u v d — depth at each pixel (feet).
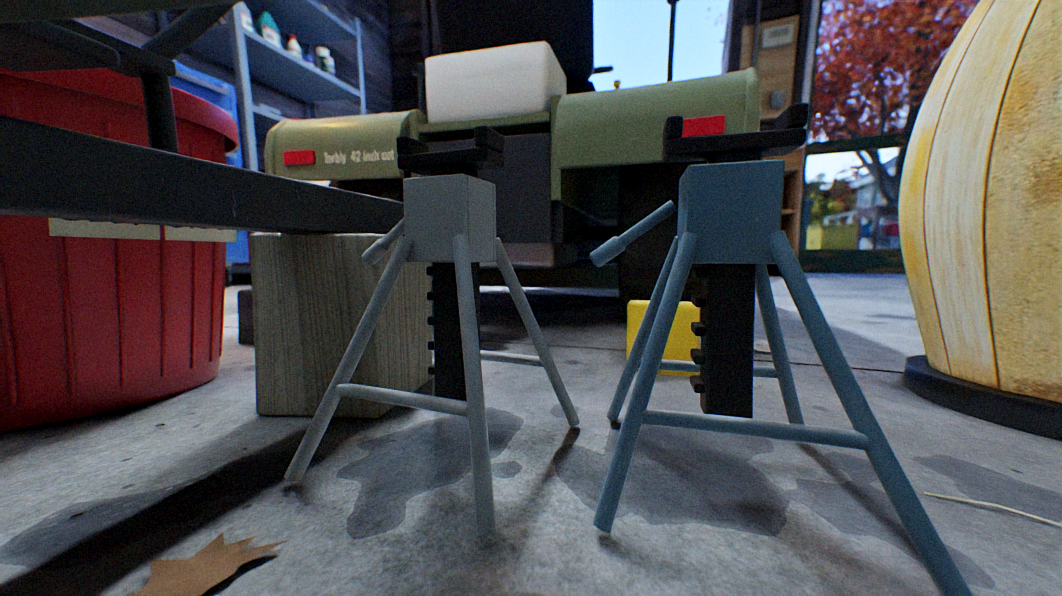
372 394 1.006
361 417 1.442
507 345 2.540
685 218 0.965
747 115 2.198
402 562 0.794
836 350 0.824
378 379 1.426
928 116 1.684
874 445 0.779
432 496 0.995
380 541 0.851
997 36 1.510
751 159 0.955
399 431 1.347
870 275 9.826
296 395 1.467
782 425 0.816
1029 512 1.016
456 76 2.865
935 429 1.422
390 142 2.843
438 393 1.154
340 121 3.058
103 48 0.870
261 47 7.375
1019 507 1.031
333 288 1.421
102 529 0.946
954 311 1.597
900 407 1.602
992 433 1.417
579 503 0.960
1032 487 1.119
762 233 0.924
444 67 2.886
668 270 1.143
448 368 1.136
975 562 0.846
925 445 1.304
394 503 0.972
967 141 1.511
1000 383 1.524
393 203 1.760
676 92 2.347
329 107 10.539
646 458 1.166
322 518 0.931
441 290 1.129
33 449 1.343
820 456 1.202
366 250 1.270
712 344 0.998
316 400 1.458
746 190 0.925
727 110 2.244
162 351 1.673
